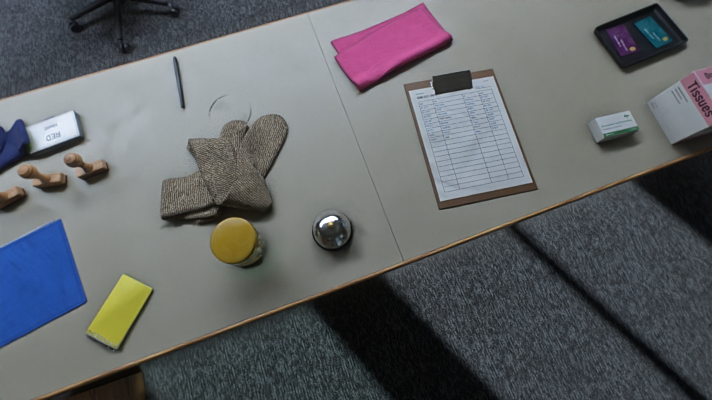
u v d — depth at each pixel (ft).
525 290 5.408
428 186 2.588
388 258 2.432
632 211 5.794
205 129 2.711
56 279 2.364
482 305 5.338
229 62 2.893
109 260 2.411
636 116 2.774
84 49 6.652
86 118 2.732
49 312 2.302
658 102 2.713
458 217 2.521
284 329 5.216
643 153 2.680
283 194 2.562
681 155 2.678
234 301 2.339
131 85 2.822
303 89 2.822
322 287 2.371
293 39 2.966
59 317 2.300
